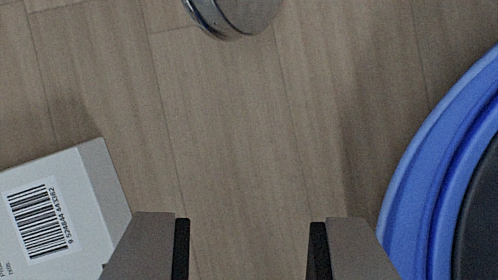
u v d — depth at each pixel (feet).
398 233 1.040
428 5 1.056
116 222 1.210
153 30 1.181
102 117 1.229
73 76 1.234
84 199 1.196
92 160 1.205
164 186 1.215
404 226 1.041
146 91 1.200
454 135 1.022
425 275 1.078
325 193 1.139
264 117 1.149
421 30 1.064
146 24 1.183
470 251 1.079
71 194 1.202
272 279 1.184
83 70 1.227
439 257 1.062
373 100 1.098
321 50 1.109
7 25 1.255
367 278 0.472
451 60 1.058
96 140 1.220
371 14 1.081
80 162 1.189
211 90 1.168
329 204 1.139
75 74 1.232
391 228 1.025
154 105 1.199
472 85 0.983
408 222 1.042
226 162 1.178
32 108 1.265
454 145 1.036
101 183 1.207
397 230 1.038
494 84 1.006
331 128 1.122
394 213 1.020
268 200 1.167
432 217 1.063
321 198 1.142
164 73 1.186
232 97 1.159
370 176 1.115
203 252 1.212
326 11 1.099
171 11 1.168
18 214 1.236
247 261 1.192
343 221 0.511
